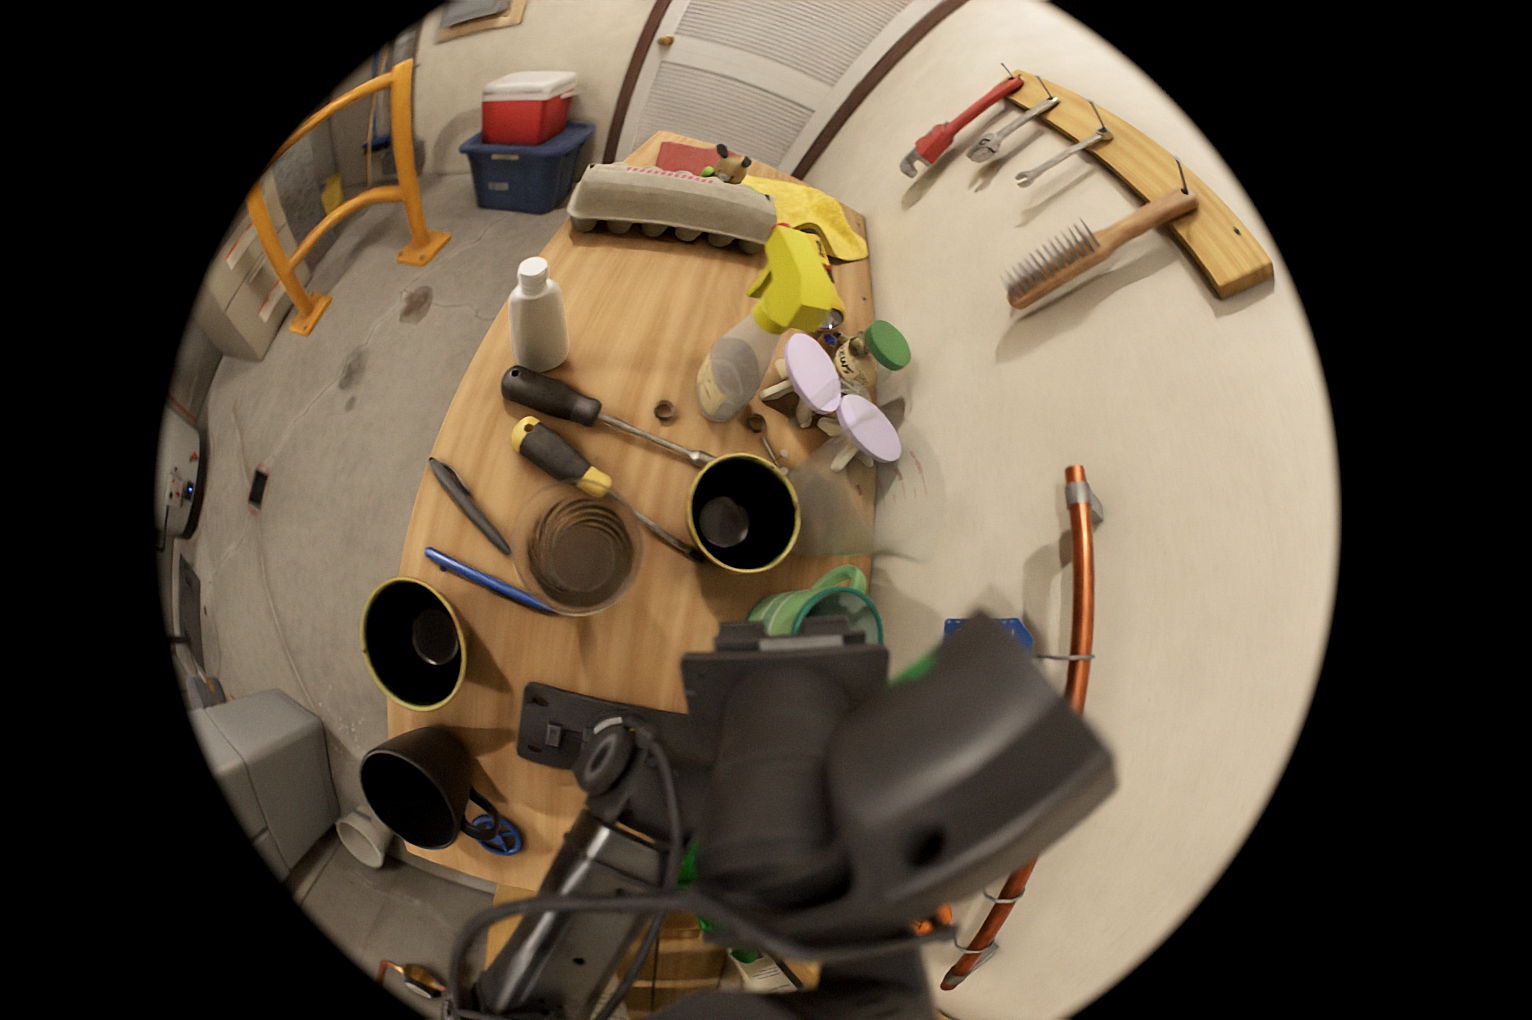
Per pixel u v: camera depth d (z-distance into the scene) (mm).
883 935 57
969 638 79
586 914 101
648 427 355
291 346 583
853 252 563
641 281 381
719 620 348
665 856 145
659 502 346
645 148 435
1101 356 191
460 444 275
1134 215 100
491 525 271
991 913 103
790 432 421
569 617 294
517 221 1157
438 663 225
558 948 76
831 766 84
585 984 64
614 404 344
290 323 533
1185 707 84
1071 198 181
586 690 286
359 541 766
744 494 357
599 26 385
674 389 373
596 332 348
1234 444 76
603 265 364
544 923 87
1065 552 215
